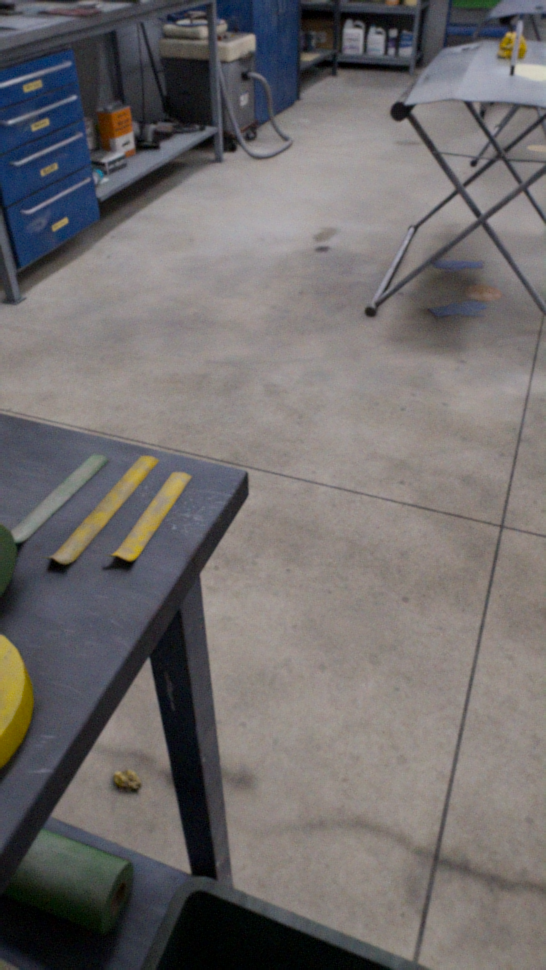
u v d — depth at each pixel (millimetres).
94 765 1375
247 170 4242
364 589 1714
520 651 1573
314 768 1367
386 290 2975
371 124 5039
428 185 4009
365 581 1734
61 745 428
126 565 541
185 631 677
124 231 3504
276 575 1751
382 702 1477
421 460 2096
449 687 1503
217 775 902
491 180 4070
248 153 4373
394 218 3616
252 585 1726
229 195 3901
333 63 6292
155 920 987
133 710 1466
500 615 1650
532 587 1715
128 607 510
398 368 2495
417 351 2585
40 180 2867
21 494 605
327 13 6673
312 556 1799
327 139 4748
